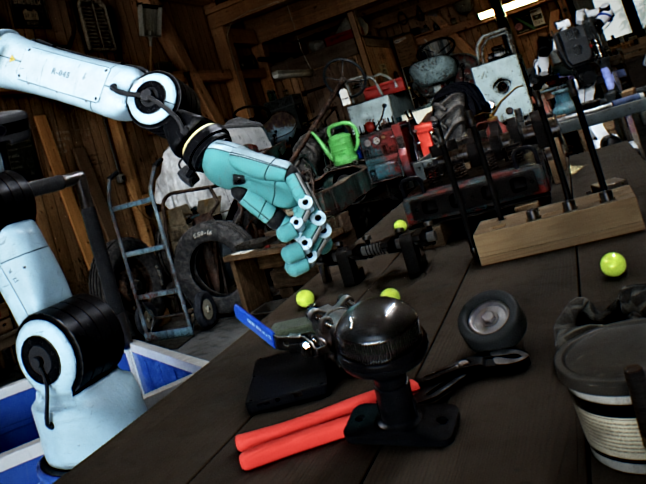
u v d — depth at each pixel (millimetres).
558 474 361
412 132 4465
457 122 4916
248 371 737
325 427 501
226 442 556
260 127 6839
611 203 807
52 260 976
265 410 600
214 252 4781
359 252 999
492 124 1580
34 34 6218
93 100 874
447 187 1110
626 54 8242
